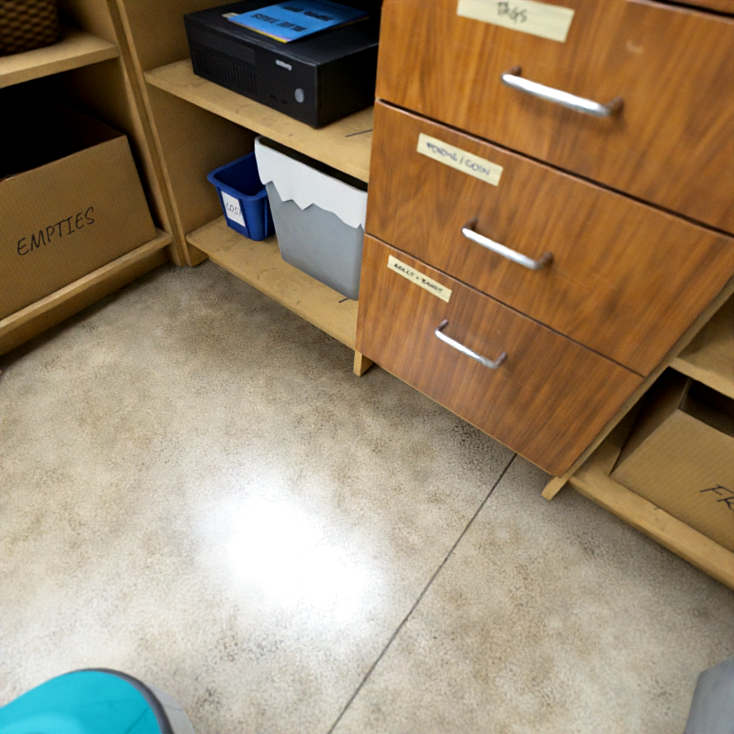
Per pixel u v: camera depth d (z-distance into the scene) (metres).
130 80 0.863
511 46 0.448
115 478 0.844
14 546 0.761
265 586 0.747
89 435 0.894
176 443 0.895
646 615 0.753
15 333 0.998
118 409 0.933
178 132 0.974
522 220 0.548
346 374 1.022
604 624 0.741
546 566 0.792
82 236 0.968
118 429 0.906
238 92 0.803
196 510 0.817
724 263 0.445
